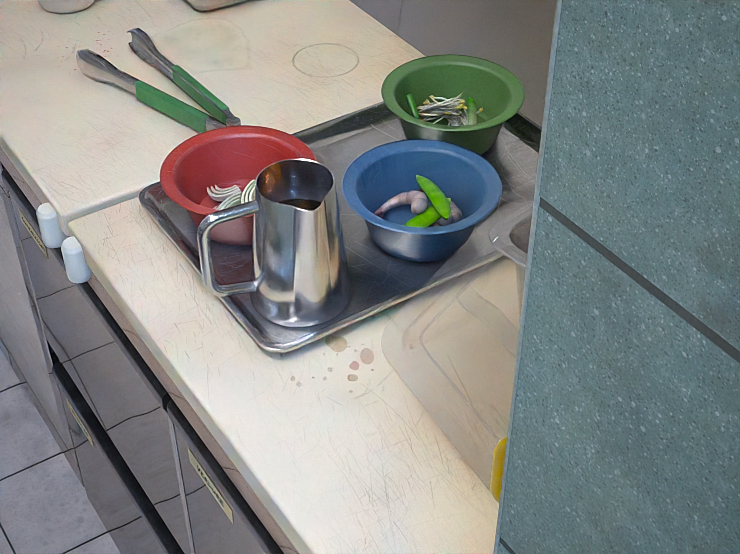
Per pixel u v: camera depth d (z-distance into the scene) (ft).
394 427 2.833
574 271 1.350
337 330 3.095
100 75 4.008
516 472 1.658
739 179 1.069
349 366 2.992
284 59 4.176
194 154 3.447
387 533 2.593
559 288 1.390
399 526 2.607
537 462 1.594
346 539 2.580
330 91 4.010
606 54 1.161
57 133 3.813
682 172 1.130
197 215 3.284
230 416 2.861
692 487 1.309
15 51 4.220
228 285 3.059
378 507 2.648
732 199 1.086
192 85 3.899
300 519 2.622
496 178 3.316
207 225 2.892
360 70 4.117
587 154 1.247
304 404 2.891
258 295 3.083
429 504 2.654
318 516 2.629
